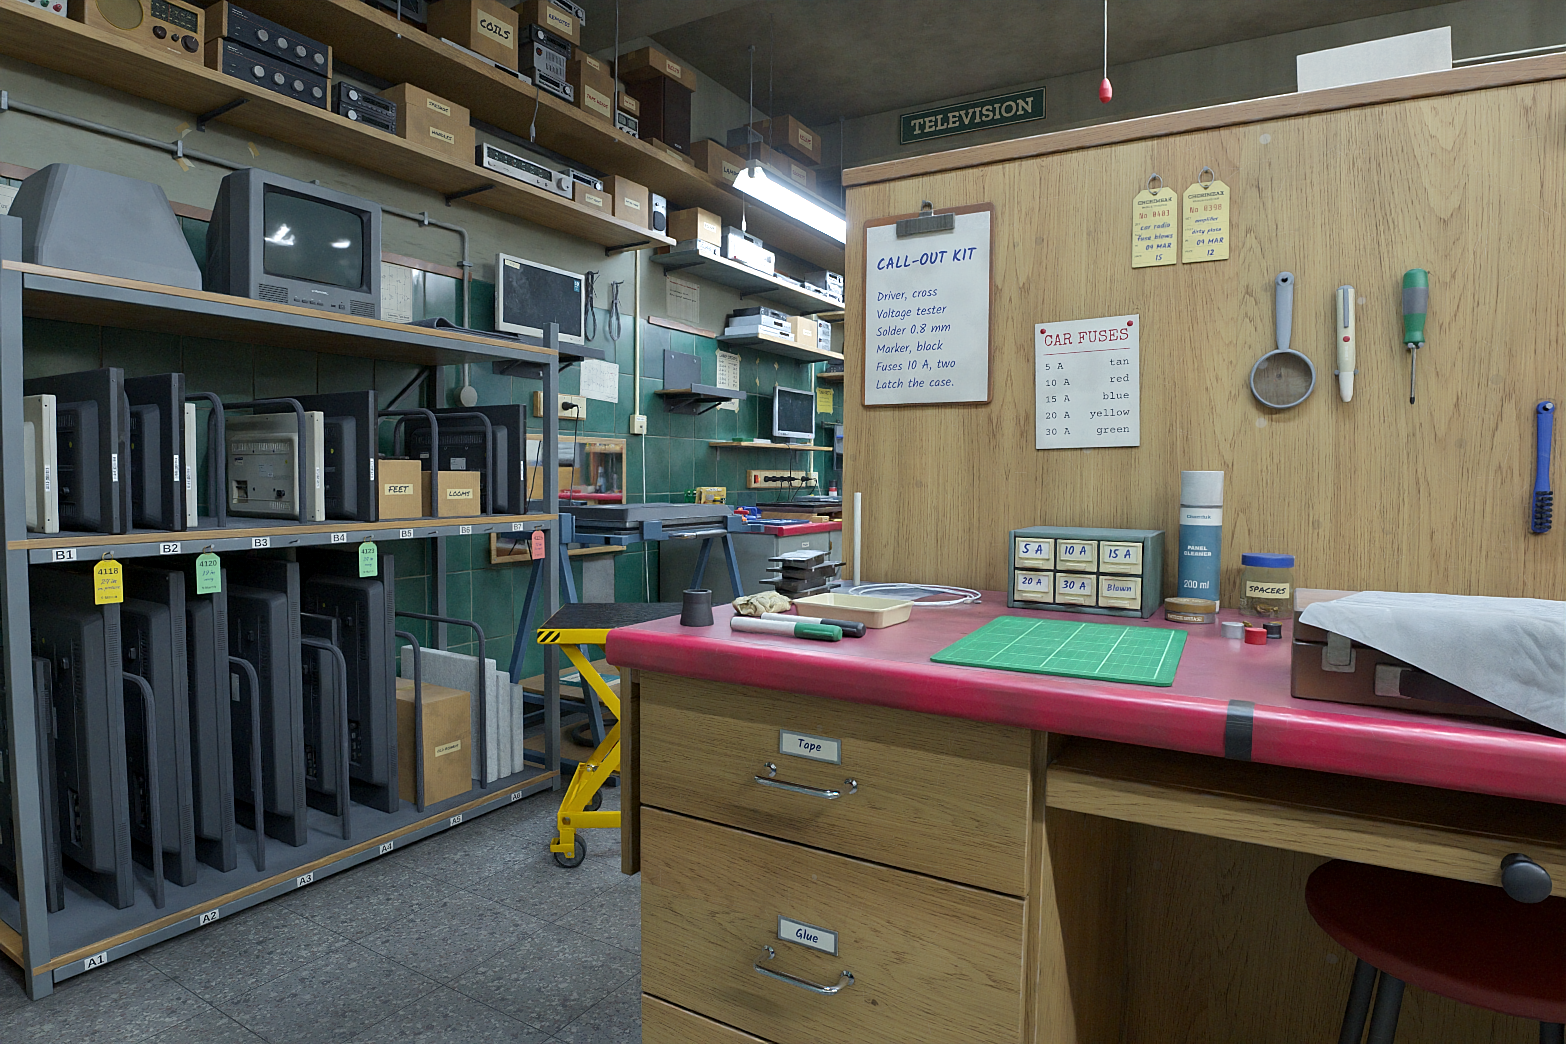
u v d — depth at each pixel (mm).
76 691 1821
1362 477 1128
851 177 1479
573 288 3502
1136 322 1262
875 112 4860
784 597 1176
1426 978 752
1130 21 3804
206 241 2290
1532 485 1035
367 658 2396
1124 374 1273
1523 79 1016
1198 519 1156
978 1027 833
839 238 4612
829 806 908
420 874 2218
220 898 1924
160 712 1926
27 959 1614
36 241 1700
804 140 4669
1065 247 1311
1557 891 606
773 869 945
